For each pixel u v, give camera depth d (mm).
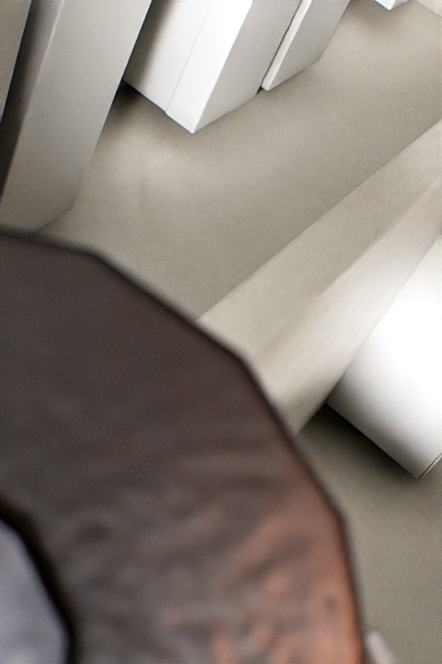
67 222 712
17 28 484
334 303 390
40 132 582
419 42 1012
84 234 710
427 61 994
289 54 831
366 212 379
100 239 712
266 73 845
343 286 379
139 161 770
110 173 753
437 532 661
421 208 410
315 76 911
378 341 616
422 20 1043
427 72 981
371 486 665
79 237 707
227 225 760
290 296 341
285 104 871
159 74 771
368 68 949
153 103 816
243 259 745
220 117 832
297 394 505
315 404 630
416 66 981
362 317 509
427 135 422
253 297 335
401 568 636
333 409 692
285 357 382
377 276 444
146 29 755
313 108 881
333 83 914
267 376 377
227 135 821
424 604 626
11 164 582
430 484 682
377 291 484
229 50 724
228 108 807
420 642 610
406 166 404
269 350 339
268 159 820
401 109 926
